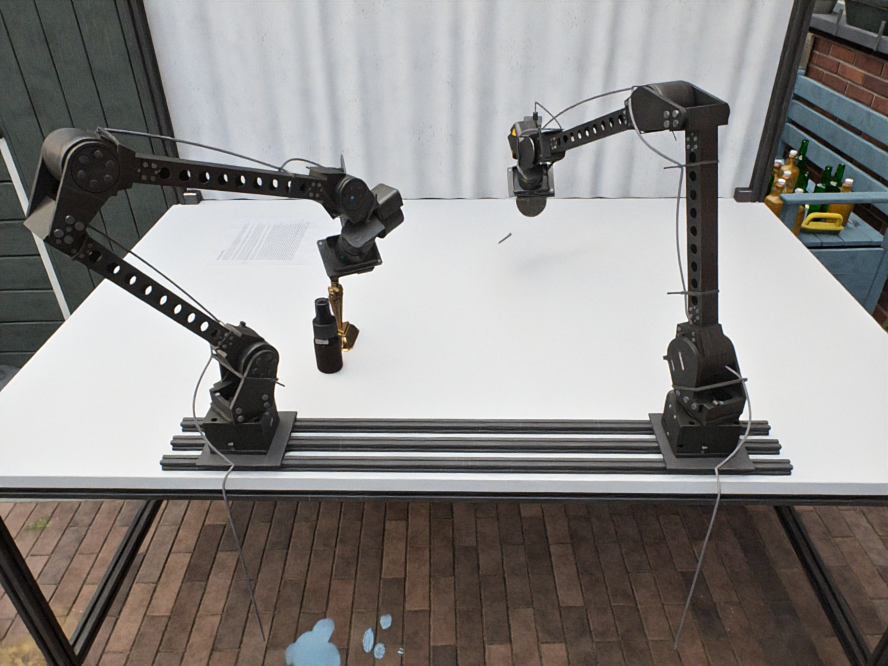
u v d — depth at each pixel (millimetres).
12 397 1309
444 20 1840
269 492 1164
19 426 1237
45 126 2136
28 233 2345
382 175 2089
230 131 2029
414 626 1799
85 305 1599
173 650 1755
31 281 2448
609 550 1994
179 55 1910
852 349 1401
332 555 1995
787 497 1136
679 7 1806
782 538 2022
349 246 1136
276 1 1825
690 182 1005
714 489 1108
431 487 1123
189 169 891
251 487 1134
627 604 1846
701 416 1069
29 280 2445
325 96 1954
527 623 1801
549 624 1796
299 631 1791
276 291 1641
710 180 991
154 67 1892
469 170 2063
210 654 1743
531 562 1964
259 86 1944
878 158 2707
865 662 1466
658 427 1169
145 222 2318
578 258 1762
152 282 916
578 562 1961
